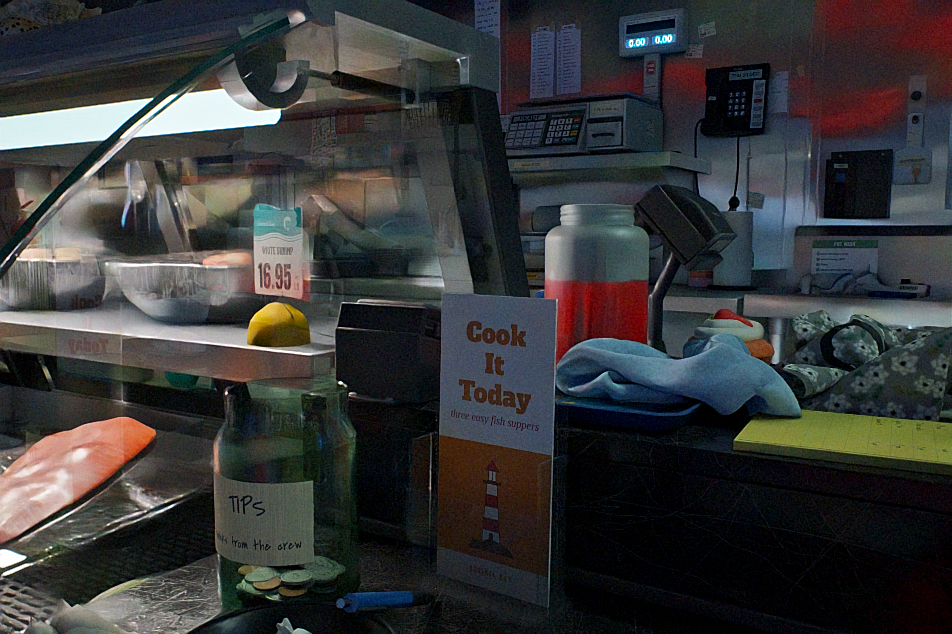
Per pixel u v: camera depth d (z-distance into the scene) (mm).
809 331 722
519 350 566
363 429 706
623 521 585
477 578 596
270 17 717
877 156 2549
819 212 2655
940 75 2449
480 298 584
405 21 846
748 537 539
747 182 2758
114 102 988
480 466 590
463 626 543
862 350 672
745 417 649
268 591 563
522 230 3077
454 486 605
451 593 593
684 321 2901
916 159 2484
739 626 545
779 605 531
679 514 562
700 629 541
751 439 547
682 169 2752
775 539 529
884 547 496
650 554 576
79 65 857
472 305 588
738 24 2744
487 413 585
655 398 658
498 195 1025
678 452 557
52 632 466
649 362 659
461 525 603
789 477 520
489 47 985
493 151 1009
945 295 2433
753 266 2769
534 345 559
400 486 690
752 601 540
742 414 660
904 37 2491
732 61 2763
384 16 818
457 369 599
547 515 559
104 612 560
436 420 662
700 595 555
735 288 2549
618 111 2591
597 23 3005
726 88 2741
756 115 2679
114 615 556
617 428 609
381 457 698
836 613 513
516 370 568
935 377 616
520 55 3181
